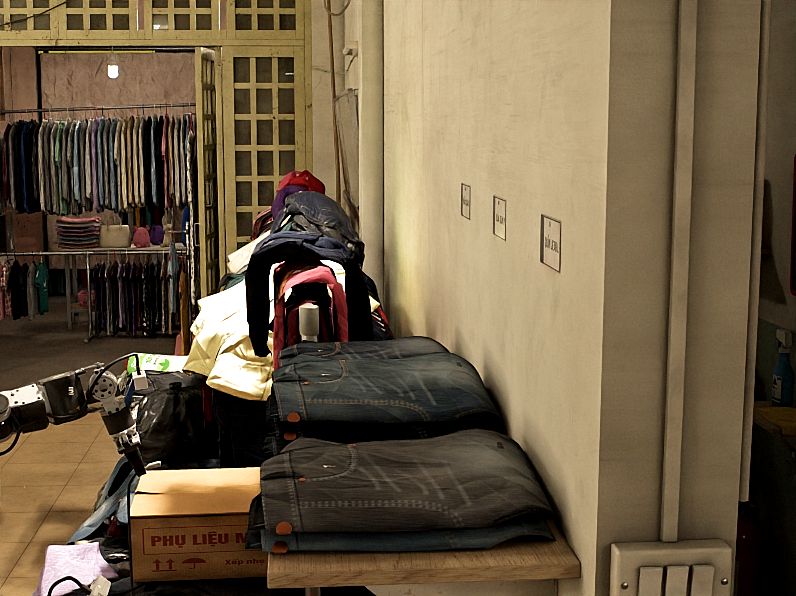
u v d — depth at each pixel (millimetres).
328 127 7666
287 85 7610
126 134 9386
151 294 9632
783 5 3961
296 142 7668
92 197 9388
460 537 1297
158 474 2899
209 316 3244
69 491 5693
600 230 1155
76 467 6089
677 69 1115
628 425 1169
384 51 4045
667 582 1160
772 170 4085
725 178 1138
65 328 10170
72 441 6584
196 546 2624
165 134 9311
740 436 1181
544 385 1434
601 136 1145
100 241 10015
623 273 1145
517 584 1375
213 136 8109
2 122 11679
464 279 2129
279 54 7571
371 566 1243
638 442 1173
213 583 2630
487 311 1869
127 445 2223
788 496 3981
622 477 1177
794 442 3678
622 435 1170
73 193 9373
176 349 8506
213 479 2860
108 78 11639
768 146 4117
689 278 1151
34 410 2180
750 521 4132
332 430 1648
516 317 1616
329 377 1745
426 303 2786
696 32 1104
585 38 1203
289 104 13955
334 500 1314
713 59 1119
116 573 2905
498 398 1774
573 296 1274
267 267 2643
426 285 2781
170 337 9750
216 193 8170
